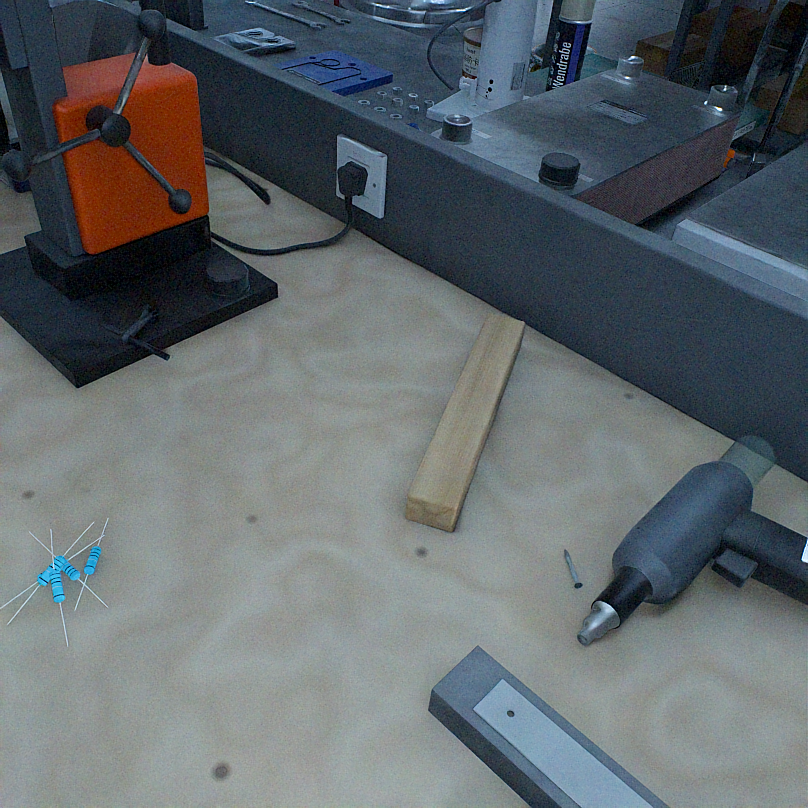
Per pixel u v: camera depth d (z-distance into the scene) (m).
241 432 0.768
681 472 0.767
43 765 0.517
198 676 0.572
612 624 0.592
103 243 0.864
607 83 1.327
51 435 0.747
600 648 0.612
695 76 3.110
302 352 0.870
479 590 0.646
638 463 0.773
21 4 0.699
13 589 0.616
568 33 1.531
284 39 1.816
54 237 0.876
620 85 1.324
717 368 0.782
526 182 0.868
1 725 0.535
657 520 0.641
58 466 0.717
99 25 0.954
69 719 0.541
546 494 0.733
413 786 0.523
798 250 0.908
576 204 0.835
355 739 0.545
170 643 0.590
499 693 0.543
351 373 0.848
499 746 0.517
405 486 0.728
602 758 0.516
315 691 0.569
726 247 0.916
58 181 0.806
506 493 0.730
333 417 0.793
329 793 0.516
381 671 0.585
